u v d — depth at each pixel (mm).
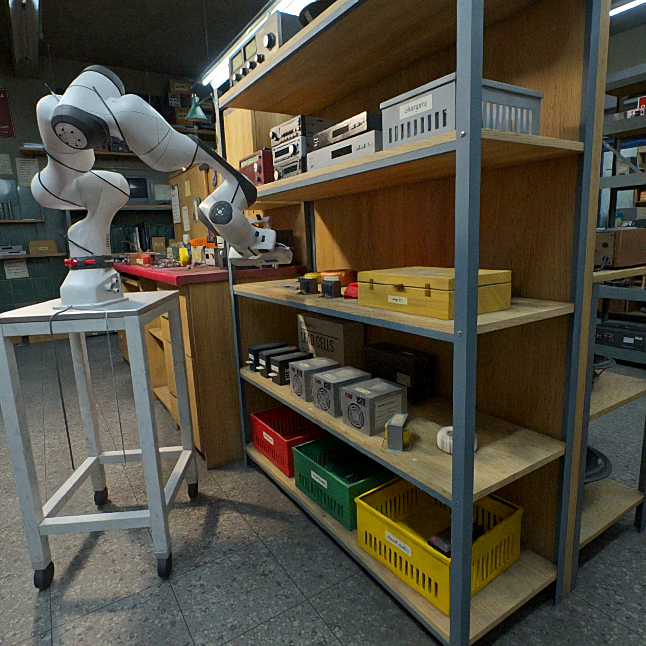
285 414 1974
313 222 1948
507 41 1087
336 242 1827
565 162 1010
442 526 1334
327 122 1328
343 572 1307
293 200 1866
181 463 1571
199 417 1890
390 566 1168
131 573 1337
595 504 1362
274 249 1332
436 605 1048
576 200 998
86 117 977
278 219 2230
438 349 1425
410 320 939
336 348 1717
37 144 4684
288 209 2129
